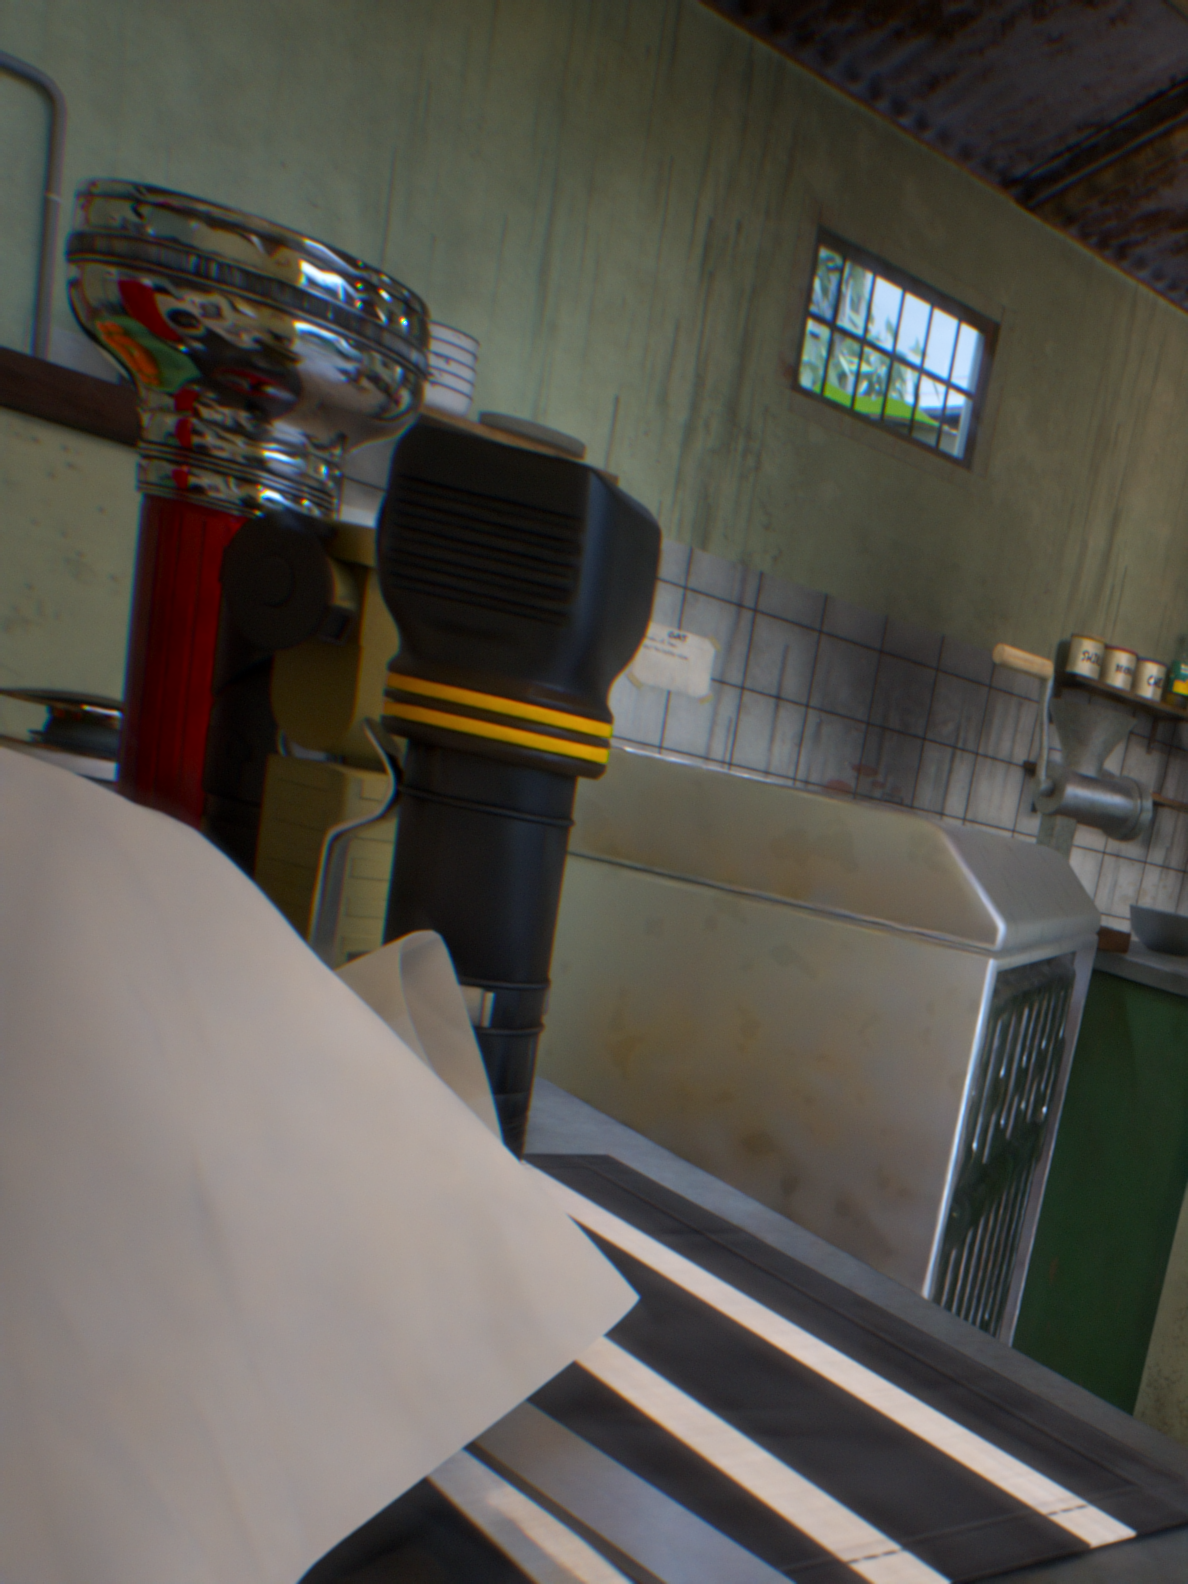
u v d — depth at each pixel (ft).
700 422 12.305
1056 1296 7.288
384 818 0.947
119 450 2.976
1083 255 14.374
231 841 1.180
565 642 0.890
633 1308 0.812
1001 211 13.645
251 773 1.171
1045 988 5.250
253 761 1.169
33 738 1.853
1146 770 16.801
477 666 0.877
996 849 4.591
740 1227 1.019
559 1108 1.231
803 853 3.983
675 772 3.962
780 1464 0.665
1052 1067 6.008
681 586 12.556
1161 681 15.985
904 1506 0.653
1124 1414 0.836
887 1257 4.118
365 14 10.002
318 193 10.102
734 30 11.630
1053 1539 0.654
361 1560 0.518
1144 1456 0.770
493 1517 0.566
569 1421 0.660
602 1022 4.043
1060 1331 7.266
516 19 10.607
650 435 12.058
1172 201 14.249
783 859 3.988
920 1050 4.012
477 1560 0.534
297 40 9.793
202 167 9.642
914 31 12.165
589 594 0.890
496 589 0.877
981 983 3.973
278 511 0.996
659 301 11.815
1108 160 13.664
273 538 0.971
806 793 3.959
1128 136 13.307
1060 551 15.170
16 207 9.087
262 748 1.169
